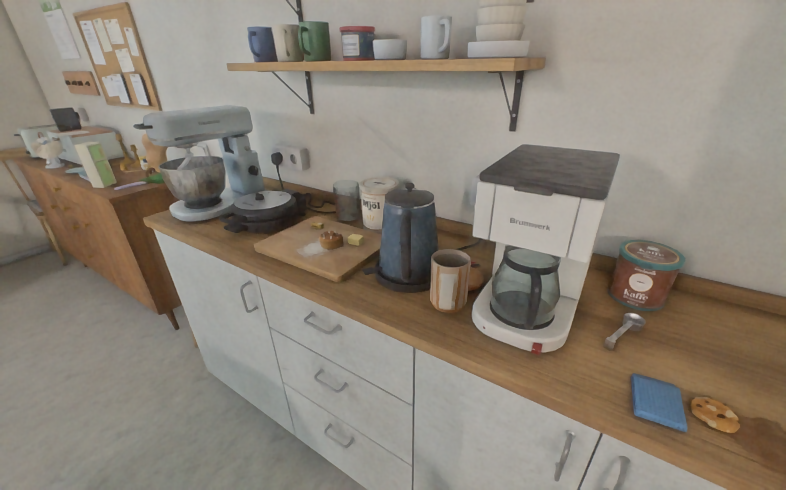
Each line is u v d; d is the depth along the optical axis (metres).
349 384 0.986
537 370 0.637
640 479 0.579
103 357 1.909
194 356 1.905
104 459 1.415
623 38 0.731
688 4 0.661
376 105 1.127
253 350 1.272
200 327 1.492
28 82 2.686
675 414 0.541
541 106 0.866
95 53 2.005
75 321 2.181
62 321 2.183
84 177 1.890
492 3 0.691
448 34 0.757
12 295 2.439
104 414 1.597
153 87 1.811
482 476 0.816
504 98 0.906
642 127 0.773
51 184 2.089
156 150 1.827
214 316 1.350
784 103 0.644
